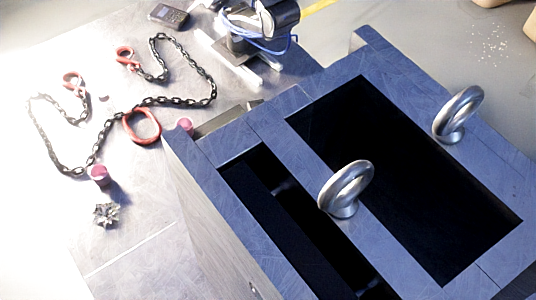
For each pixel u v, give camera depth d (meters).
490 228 0.761
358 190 0.684
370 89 0.839
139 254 1.246
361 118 0.908
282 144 0.761
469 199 0.768
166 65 1.588
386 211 1.007
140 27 1.681
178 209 1.313
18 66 1.586
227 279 0.951
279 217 0.706
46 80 1.554
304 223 0.798
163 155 1.404
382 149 0.902
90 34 1.663
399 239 1.021
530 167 0.739
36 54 1.614
